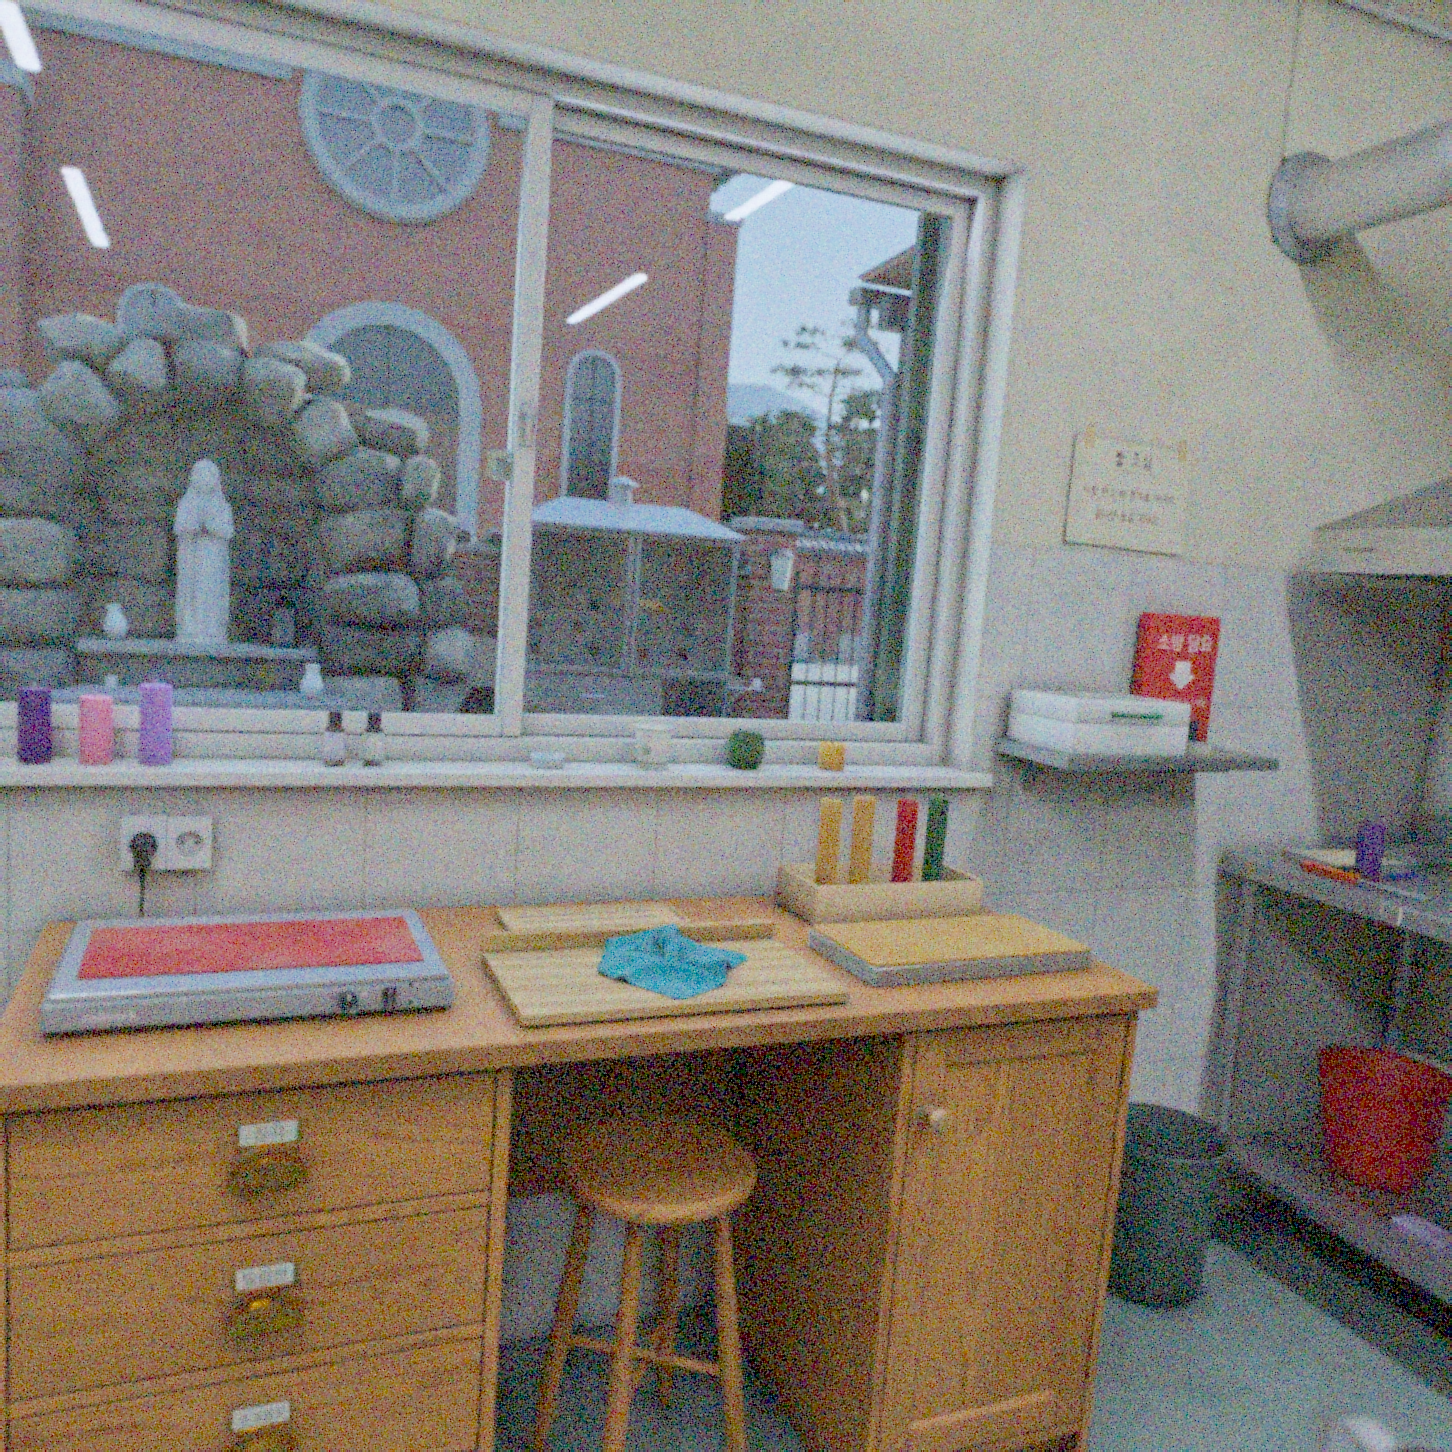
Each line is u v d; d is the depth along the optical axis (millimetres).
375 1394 1481
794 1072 2033
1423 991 2901
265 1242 1402
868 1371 1787
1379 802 2858
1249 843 2715
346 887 1959
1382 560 2403
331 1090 1407
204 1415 1404
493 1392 1541
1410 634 2819
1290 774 2734
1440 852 2804
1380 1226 2392
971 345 2352
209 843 1830
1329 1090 2595
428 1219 1475
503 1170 1503
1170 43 2341
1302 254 2526
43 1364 1327
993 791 2425
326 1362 1451
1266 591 2629
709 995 1614
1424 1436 2110
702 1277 2323
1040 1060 1824
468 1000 1583
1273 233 2497
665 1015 1581
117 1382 1361
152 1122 1336
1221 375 2503
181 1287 1373
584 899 2120
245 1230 1392
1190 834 2643
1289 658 2683
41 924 1794
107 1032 1396
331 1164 1419
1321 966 2861
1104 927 2587
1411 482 2756
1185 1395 2174
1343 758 2792
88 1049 1346
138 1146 1333
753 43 2021
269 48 1825
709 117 2090
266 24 1812
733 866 2224
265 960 1522
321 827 1930
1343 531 2488
